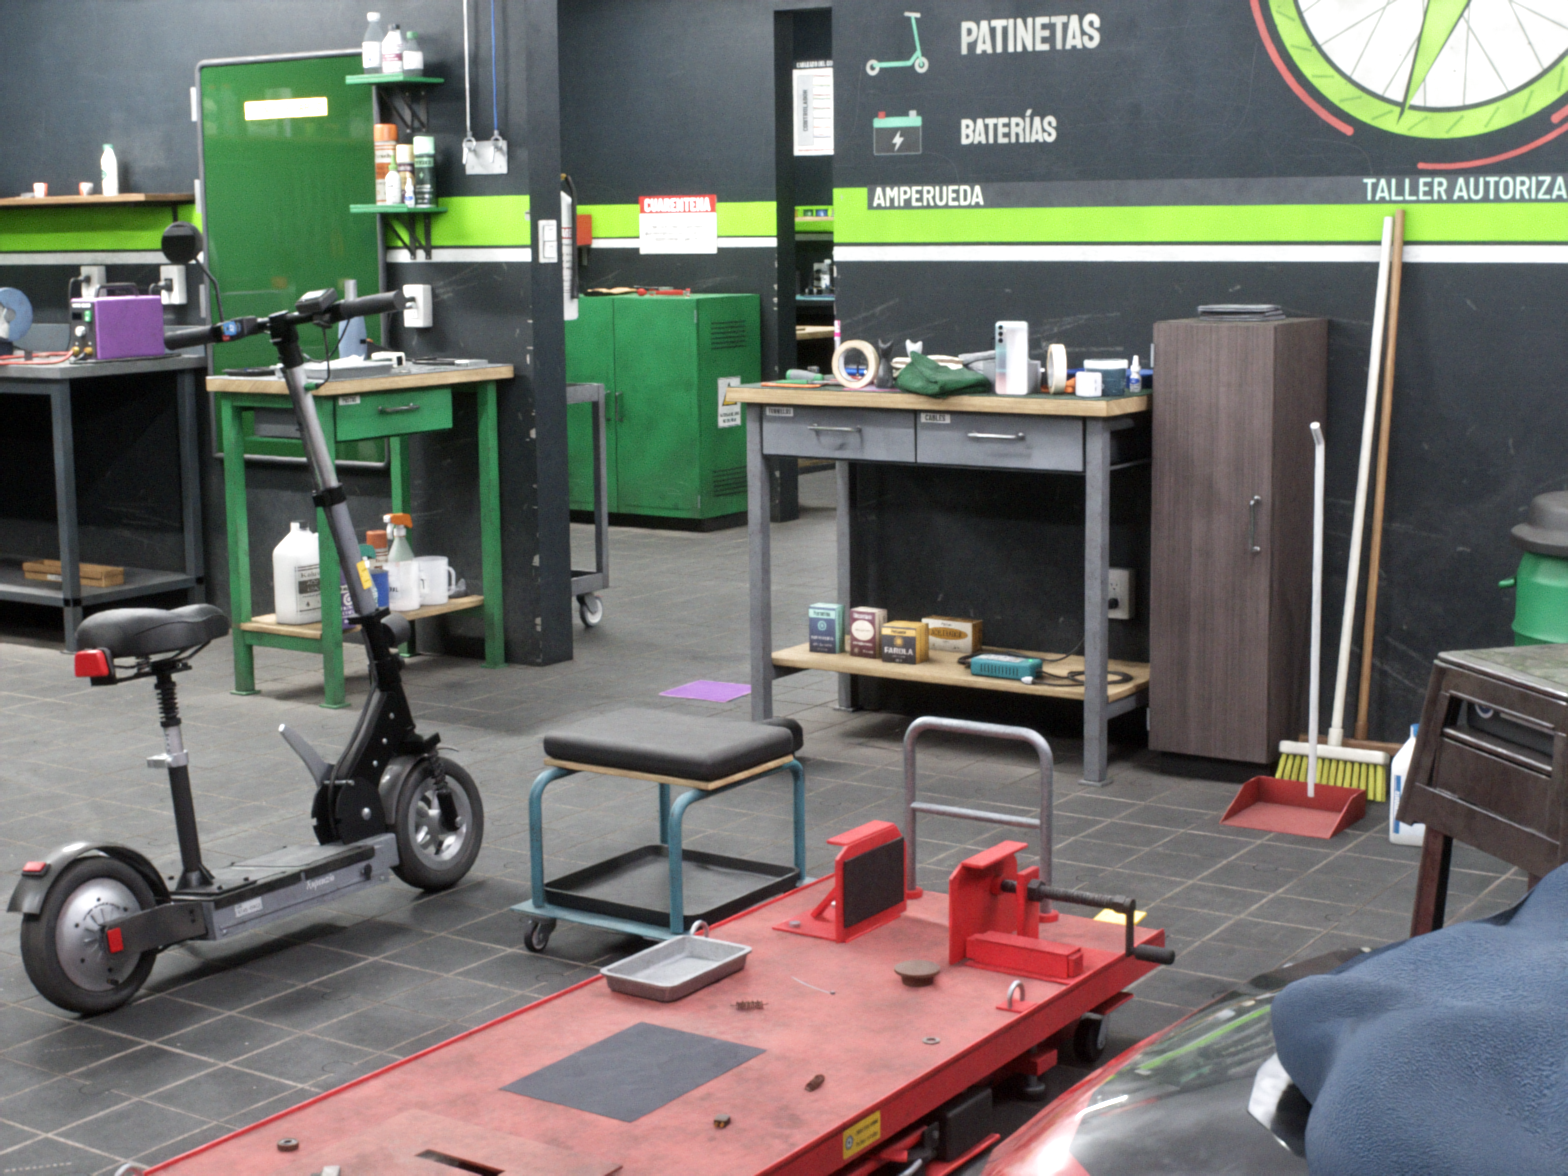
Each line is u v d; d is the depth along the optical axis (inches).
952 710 231.18
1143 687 208.79
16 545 309.50
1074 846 183.30
